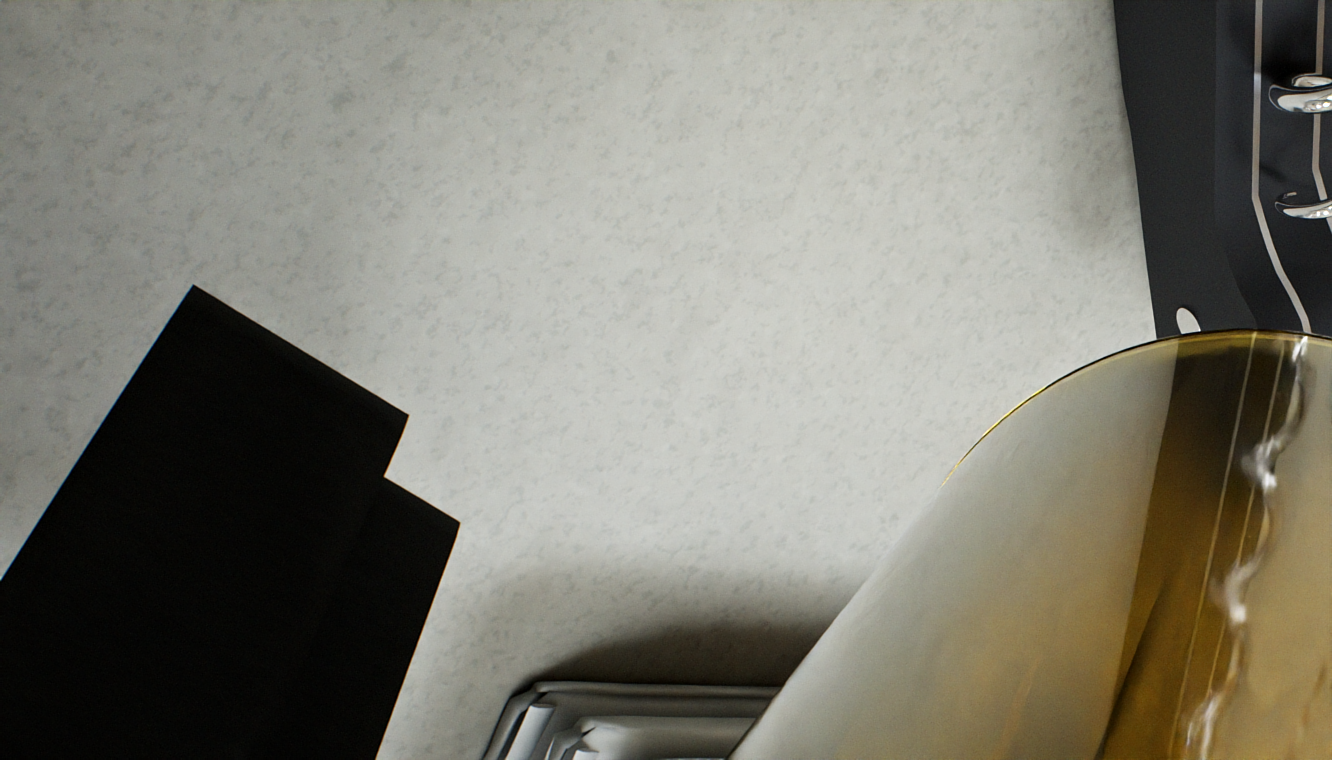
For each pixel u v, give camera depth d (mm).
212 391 55
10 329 172
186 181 174
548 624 215
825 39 200
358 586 55
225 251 179
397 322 191
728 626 228
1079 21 215
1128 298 236
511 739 217
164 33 168
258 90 174
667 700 224
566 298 199
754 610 229
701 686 228
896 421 227
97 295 175
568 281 198
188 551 50
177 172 173
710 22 193
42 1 161
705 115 198
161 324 179
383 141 182
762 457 220
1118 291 235
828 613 235
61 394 177
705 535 221
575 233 196
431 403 196
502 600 211
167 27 167
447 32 180
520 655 215
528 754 217
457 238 190
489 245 192
